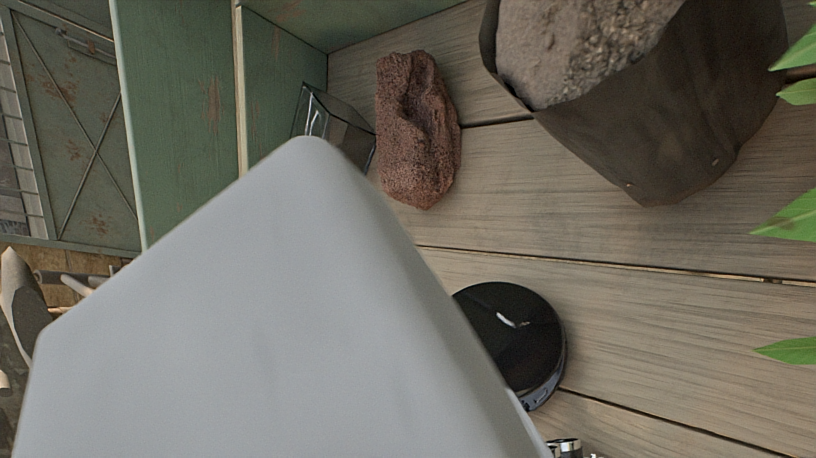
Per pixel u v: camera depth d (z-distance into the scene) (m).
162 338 0.050
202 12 0.472
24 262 0.582
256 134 0.554
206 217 0.052
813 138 0.283
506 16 0.220
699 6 0.172
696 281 0.344
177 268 0.052
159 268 0.054
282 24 0.523
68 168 2.210
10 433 2.519
